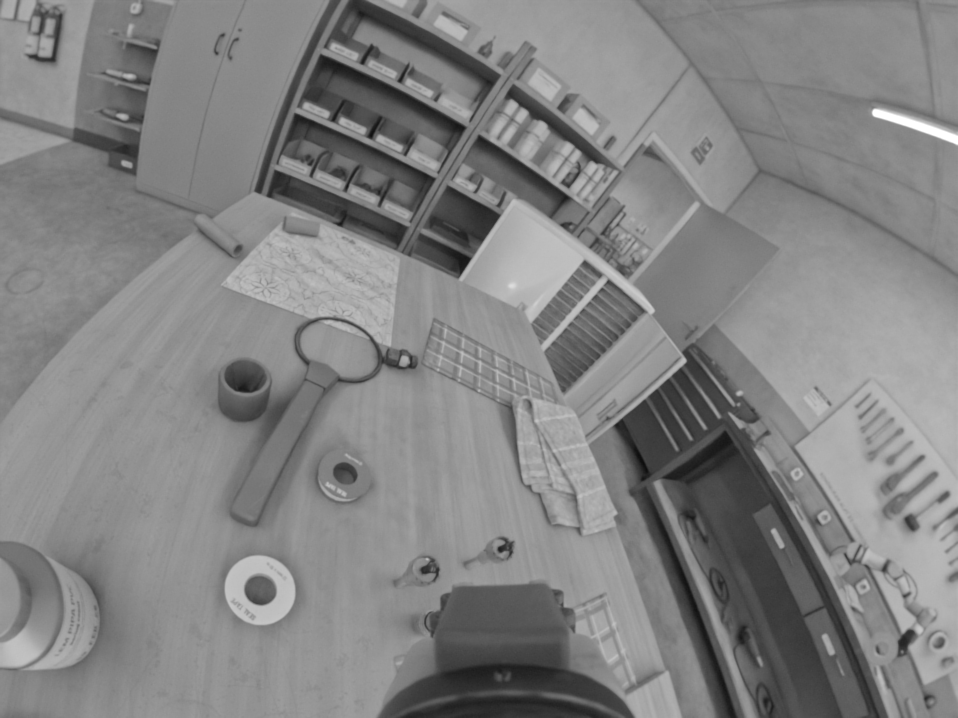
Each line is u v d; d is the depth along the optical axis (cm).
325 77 155.3
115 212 117.5
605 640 30.1
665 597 145.9
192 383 27.1
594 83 179.6
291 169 160.7
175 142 128.5
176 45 92.7
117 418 19.8
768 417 184.9
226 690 12.2
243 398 25.8
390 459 35.5
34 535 9.8
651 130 204.1
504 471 43.9
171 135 125.0
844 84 75.0
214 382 28.8
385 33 145.5
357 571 24.6
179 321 30.3
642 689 24.8
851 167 116.4
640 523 186.0
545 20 148.6
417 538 30.2
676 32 143.2
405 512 31.7
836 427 138.6
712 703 96.8
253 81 120.9
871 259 133.2
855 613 71.7
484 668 5.3
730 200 248.2
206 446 24.2
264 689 13.7
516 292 166.4
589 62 169.1
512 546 26.6
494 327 74.9
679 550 157.9
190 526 18.9
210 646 13.8
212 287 36.7
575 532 42.0
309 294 47.3
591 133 172.9
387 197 210.3
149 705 8.4
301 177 164.1
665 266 275.6
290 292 45.1
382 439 36.9
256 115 133.8
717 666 118.5
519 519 38.9
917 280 102.2
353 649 19.3
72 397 17.5
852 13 41.1
